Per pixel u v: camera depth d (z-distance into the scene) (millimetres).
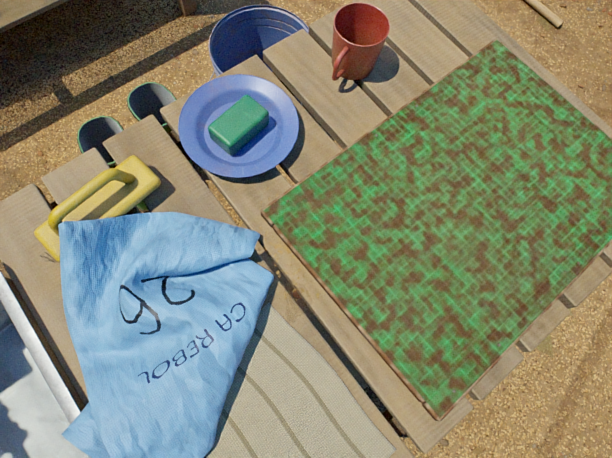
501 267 605
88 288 562
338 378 558
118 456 472
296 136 649
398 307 578
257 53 1504
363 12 680
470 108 694
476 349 565
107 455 486
